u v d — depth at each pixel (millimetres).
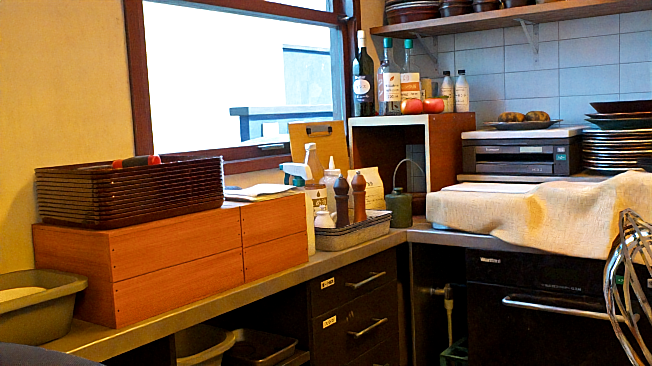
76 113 1383
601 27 2148
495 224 1826
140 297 1196
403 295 2616
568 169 1971
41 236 1270
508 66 2350
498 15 2057
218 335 1511
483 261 1850
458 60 2462
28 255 1303
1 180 1254
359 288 1827
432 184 2077
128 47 1481
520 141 2049
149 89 1569
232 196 1498
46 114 1327
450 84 2337
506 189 1917
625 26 2104
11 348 377
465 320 2367
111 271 1143
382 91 2169
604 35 2146
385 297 1949
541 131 2003
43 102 1321
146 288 1206
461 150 2258
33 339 1077
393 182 2362
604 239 1625
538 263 1755
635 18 2084
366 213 2000
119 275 1156
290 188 1593
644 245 247
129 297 1175
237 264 1408
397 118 2107
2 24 1248
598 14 2102
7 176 1263
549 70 2265
